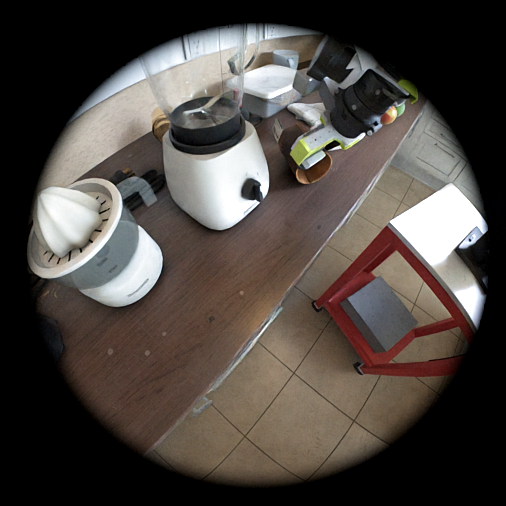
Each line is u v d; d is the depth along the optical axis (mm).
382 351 819
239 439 895
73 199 190
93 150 450
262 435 904
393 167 1814
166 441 878
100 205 226
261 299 310
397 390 977
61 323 288
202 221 349
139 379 256
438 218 471
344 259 1356
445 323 726
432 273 413
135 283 271
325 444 874
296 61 615
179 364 267
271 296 312
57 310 298
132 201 393
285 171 444
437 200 501
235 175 297
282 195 410
